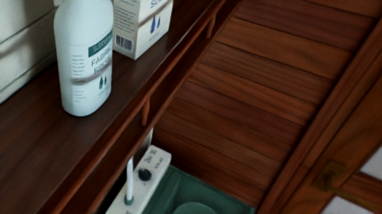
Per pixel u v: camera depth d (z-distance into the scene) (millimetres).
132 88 525
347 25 802
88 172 334
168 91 524
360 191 1045
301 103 969
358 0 765
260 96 1021
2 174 405
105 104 496
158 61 577
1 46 446
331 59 861
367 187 1025
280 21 868
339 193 1007
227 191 1346
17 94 501
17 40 468
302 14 834
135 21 529
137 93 413
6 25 440
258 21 895
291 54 902
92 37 396
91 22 385
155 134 1372
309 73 908
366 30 791
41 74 536
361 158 980
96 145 353
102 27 404
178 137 1312
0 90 477
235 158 1221
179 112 1231
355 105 889
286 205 1230
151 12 547
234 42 963
